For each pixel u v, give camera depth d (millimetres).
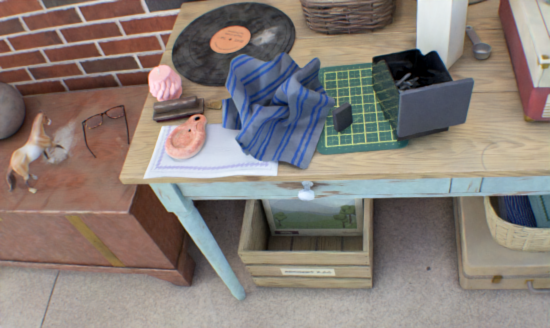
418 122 895
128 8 1423
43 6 1438
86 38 1531
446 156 933
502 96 991
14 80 1717
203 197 1143
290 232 1719
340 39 1171
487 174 907
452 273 1564
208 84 1155
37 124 1345
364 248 1395
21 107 1521
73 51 1581
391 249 1651
